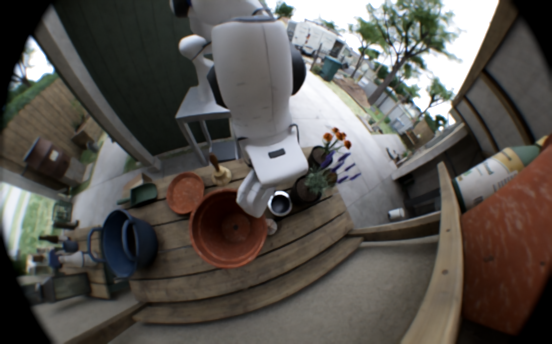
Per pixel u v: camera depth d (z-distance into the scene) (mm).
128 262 138
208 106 566
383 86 3486
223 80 84
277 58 76
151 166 918
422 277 95
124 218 182
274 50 70
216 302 221
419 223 188
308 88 3019
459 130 643
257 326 161
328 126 2290
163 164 1100
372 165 2167
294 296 273
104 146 725
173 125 948
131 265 139
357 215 1515
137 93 446
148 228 232
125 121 519
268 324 167
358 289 193
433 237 157
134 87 390
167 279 205
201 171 419
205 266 279
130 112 507
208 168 433
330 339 86
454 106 563
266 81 87
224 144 1186
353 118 2926
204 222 257
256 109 107
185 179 379
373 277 204
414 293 79
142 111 598
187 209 337
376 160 2314
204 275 264
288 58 84
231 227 358
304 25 4301
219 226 336
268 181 128
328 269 296
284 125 136
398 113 4057
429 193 1402
